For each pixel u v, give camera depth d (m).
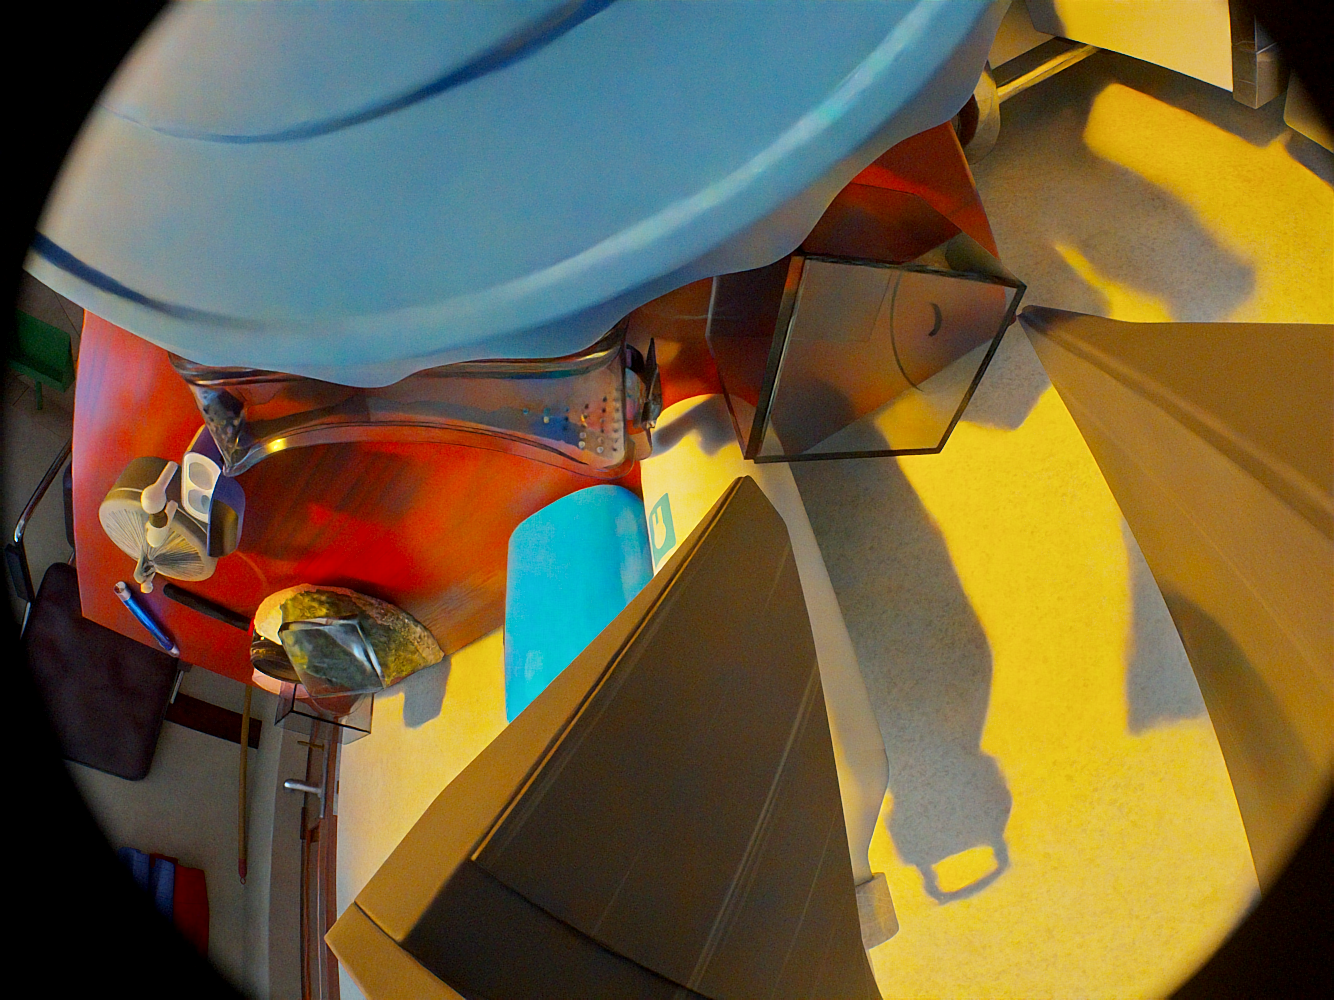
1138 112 0.263
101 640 0.784
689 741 0.054
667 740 0.052
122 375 0.161
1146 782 0.134
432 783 0.382
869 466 0.288
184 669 0.941
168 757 0.864
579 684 0.052
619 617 0.064
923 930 0.152
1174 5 0.140
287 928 0.696
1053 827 0.148
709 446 0.227
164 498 0.161
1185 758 0.128
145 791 0.752
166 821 0.757
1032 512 0.219
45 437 0.854
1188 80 0.241
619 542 0.261
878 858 0.182
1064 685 0.175
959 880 0.157
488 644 0.423
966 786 0.178
